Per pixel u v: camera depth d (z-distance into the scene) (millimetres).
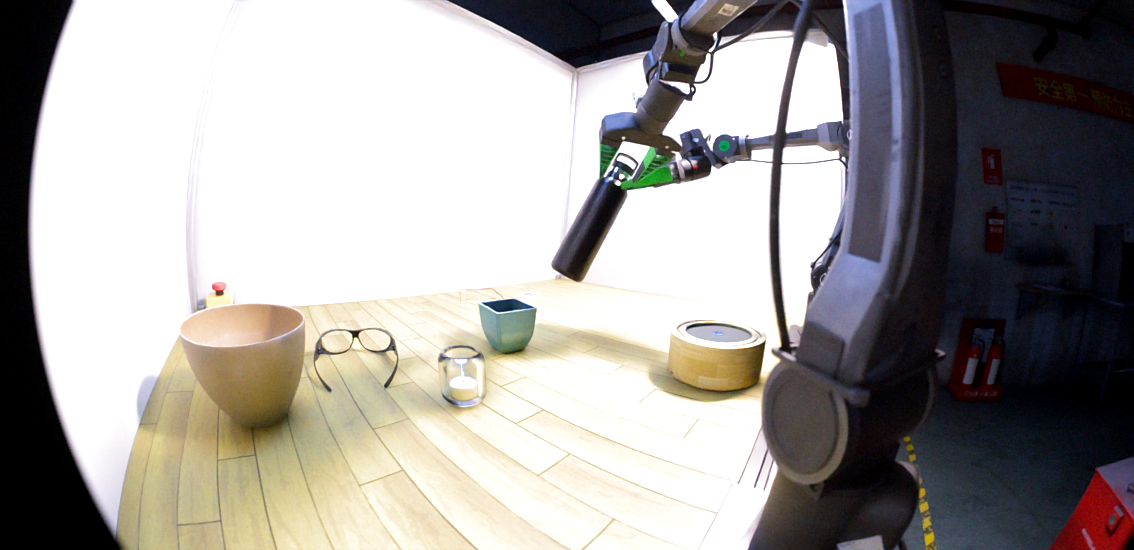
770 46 1025
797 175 992
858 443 97
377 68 739
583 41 3401
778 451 129
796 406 125
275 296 535
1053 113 1054
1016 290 1358
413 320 690
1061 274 1058
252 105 444
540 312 902
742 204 1090
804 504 113
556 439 342
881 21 96
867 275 110
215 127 362
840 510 102
